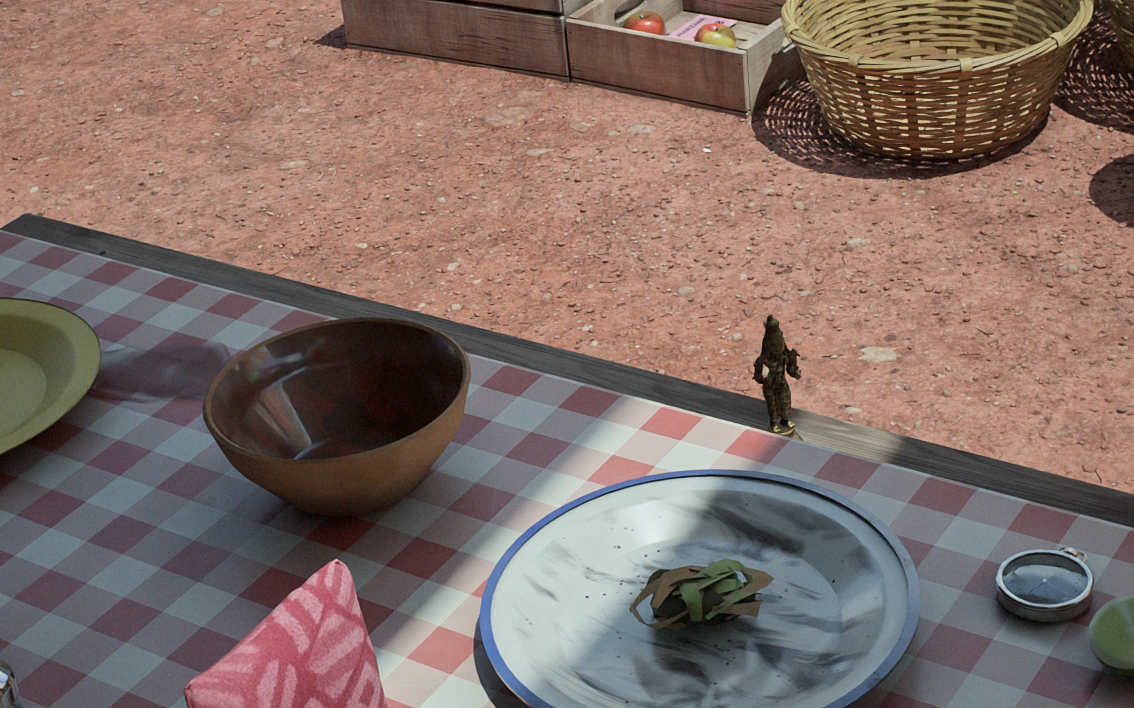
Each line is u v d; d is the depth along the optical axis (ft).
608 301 9.516
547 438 4.125
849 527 3.657
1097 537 3.668
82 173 11.295
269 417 4.107
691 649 3.498
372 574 3.795
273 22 12.960
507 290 9.686
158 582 3.843
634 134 10.986
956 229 9.735
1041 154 10.314
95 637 3.718
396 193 10.686
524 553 3.687
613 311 9.427
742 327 9.169
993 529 3.719
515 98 11.519
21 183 11.254
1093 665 3.378
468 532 3.877
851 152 10.533
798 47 10.415
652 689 3.420
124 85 12.319
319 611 2.953
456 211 10.452
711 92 11.066
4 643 3.731
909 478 3.880
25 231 7.444
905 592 3.481
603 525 3.760
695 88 11.120
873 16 11.133
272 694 2.881
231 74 12.312
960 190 10.072
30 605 3.822
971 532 3.718
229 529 3.967
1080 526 3.700
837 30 11.017
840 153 10.553
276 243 10.319
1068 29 9.986
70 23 13.314
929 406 8.462
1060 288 9.184
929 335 8.941
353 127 11.461
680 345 9.100
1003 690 3.349
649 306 9.430
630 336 9.208
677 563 3.707
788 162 10.522
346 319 4.170
